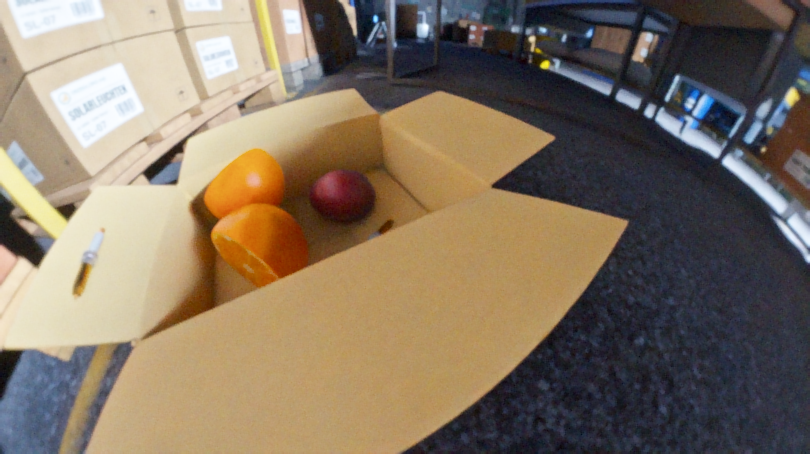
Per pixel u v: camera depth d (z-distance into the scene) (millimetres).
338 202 251
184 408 52
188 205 230
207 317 103
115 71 187
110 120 206
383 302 92
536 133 213
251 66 595
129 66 211
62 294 66
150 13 204
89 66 137
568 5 1189
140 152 261
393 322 81
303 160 304
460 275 96
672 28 492
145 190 182
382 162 380
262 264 162
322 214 270
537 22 1721
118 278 106
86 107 155
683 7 301
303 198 339
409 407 51
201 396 58
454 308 80
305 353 74
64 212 279
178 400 55
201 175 231
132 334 89
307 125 287
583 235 94
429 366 61
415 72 1021
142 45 220
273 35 712
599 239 87
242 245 152
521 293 77
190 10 295
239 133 273
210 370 69
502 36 2618
